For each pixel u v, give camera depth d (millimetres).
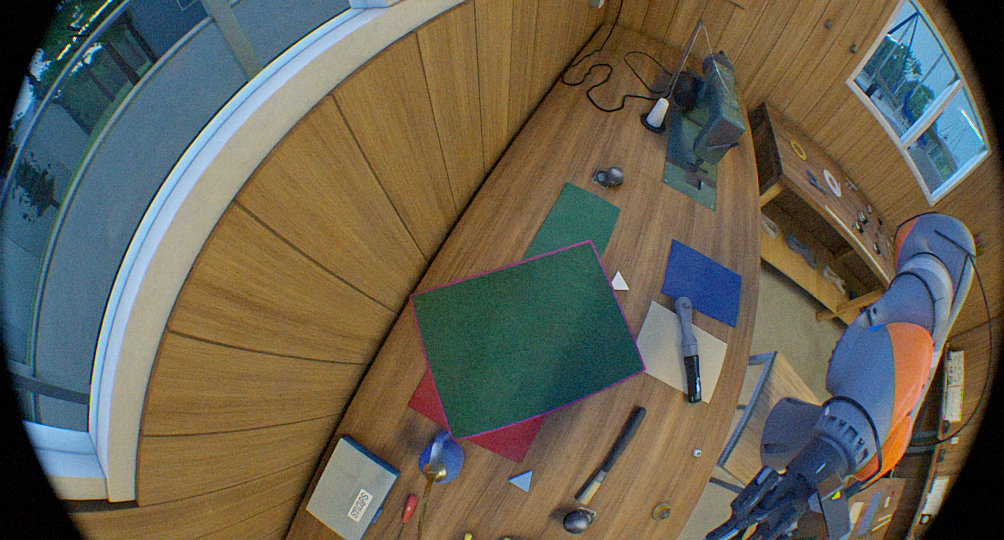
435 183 529
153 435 96
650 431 493
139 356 100
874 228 747
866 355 126
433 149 464
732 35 875
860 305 902
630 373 543
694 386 499
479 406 518
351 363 499
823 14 410
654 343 570
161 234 119
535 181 731
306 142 228
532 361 555
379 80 275
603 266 642
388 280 521
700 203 721
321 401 430
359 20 221
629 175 749
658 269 640
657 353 561
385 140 342
